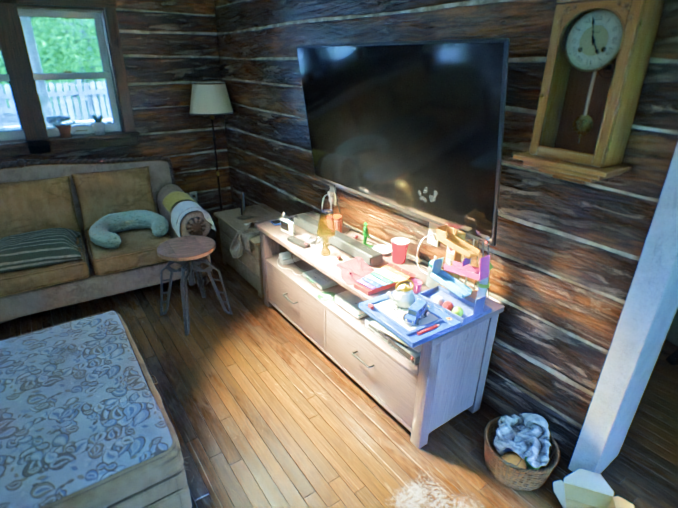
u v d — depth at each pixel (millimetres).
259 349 2565
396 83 1840
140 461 1358
